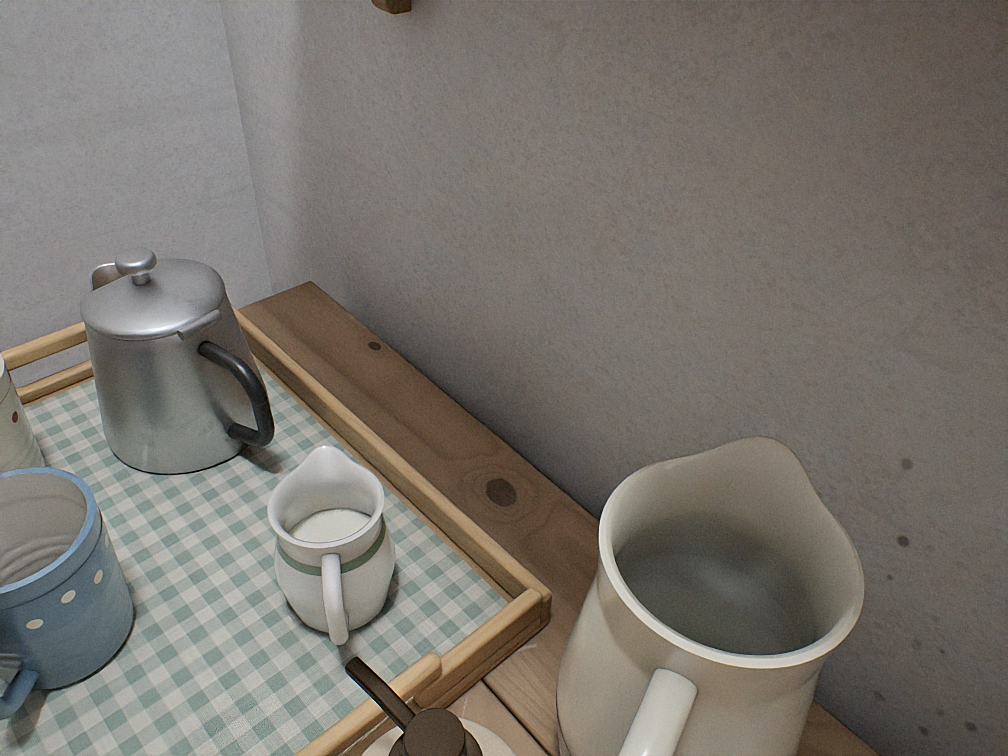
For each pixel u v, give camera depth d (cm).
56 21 62.3
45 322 74.1
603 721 31.1
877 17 29.4
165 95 70.7
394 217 62.1
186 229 78.7
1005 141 27.9
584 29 40.1
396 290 66.8
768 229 36.7
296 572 41.4
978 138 28.5
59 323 75.1
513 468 56.0
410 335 68.3
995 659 37.0
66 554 37.3
